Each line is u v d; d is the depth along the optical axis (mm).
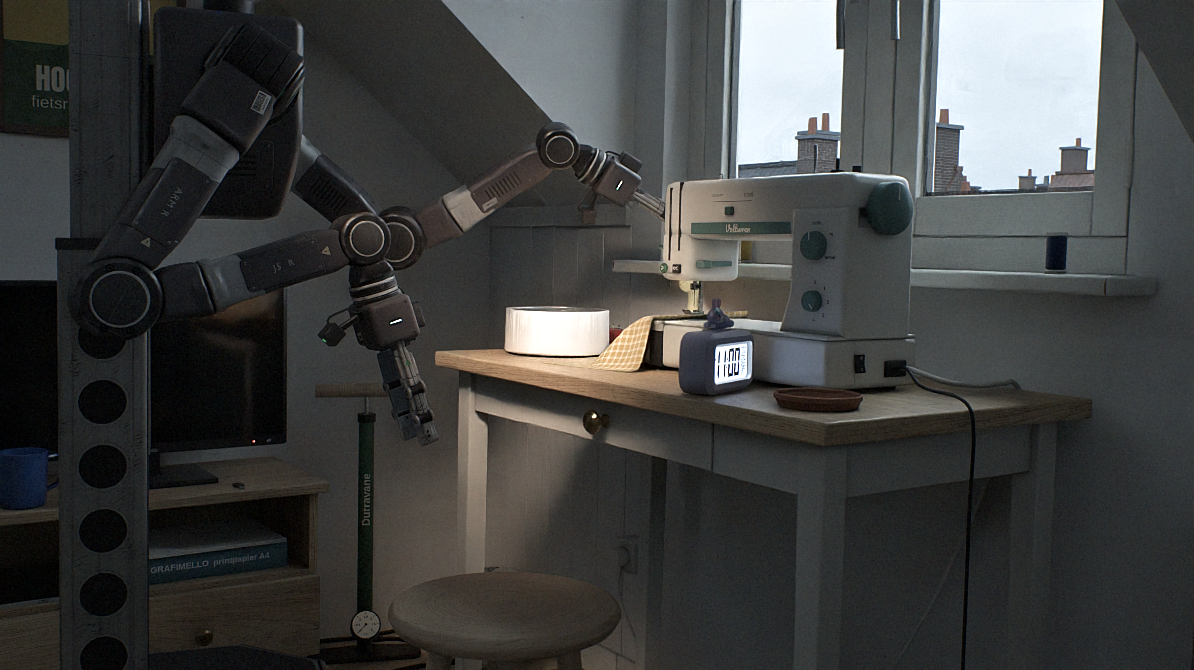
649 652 2216
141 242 1363
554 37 2251
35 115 2276
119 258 1350
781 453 1342
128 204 1389
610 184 1907
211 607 2179
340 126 2643
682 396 1431
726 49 2233
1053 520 1591
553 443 2653
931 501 1763
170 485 2198
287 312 2602
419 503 2820
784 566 2032
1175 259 1443
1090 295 1539
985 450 1450
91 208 1548
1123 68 1560
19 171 2277
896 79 1883
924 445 1384
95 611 1572
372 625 2537
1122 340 1503
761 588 2082
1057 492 1585
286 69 1427
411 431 1611
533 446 2725
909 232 1527
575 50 2280
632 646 2412
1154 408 1469
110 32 1542
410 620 1450
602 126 2329
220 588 2195
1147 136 1470
